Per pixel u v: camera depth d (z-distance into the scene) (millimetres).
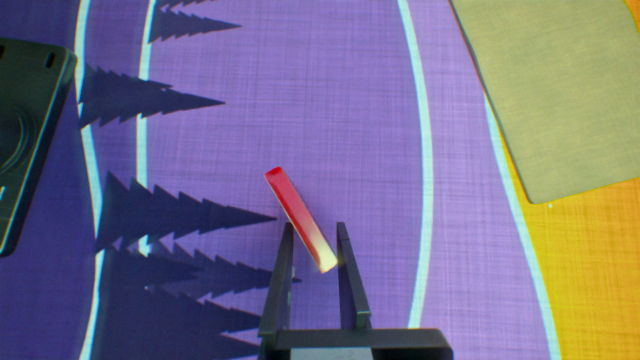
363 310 85
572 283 214
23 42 245
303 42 252
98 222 228
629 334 207
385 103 241
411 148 234
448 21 253
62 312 217
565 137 229
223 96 244
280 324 92
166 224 227
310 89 244
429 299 214
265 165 233
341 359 74
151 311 216
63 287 220
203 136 238
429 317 212
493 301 213
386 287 216
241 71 248
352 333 83
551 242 219
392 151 234
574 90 235
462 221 223
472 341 208
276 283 98
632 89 234
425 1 257
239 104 243
